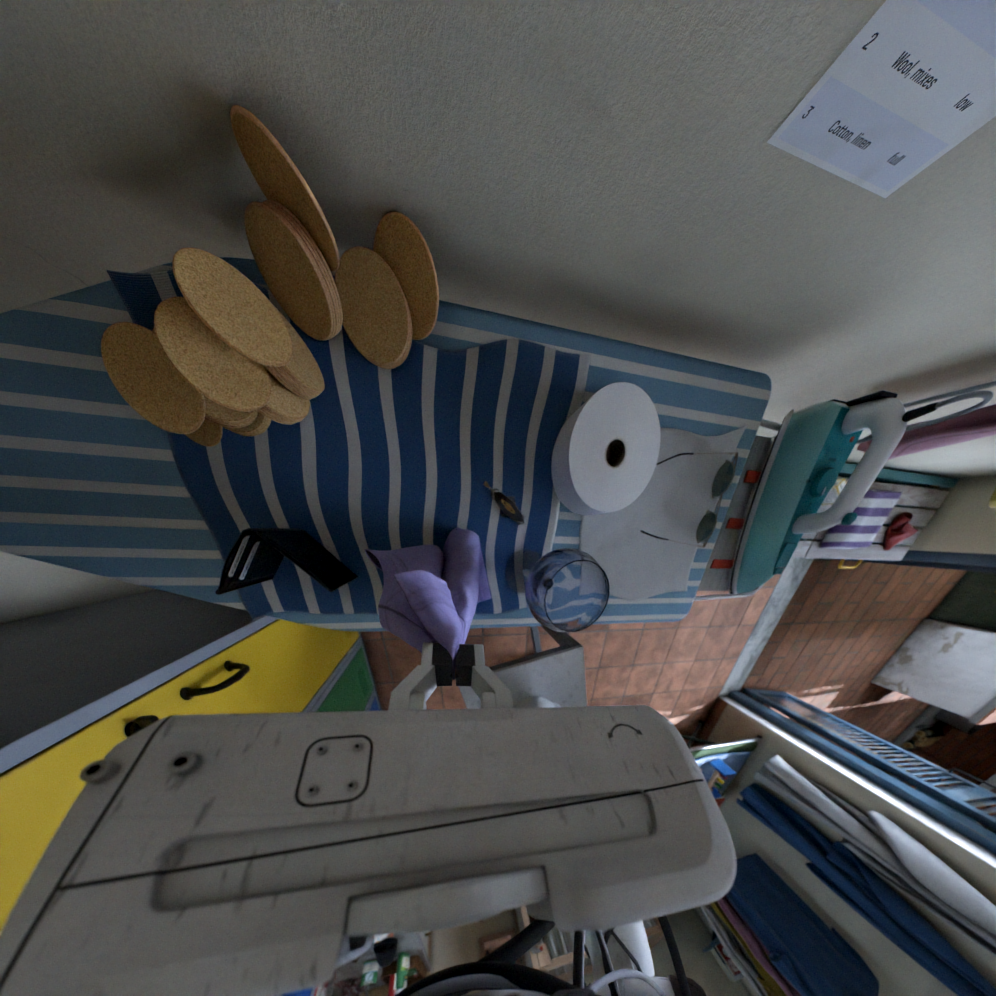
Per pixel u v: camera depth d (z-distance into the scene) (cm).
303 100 18.7
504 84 17.6
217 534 36.5
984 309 32.3
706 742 198.6
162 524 34.9
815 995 130.5
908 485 106.2
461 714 10.5
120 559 35.7
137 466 32.0
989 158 19.9
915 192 22.0
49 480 31.0
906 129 18.6
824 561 169.9
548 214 24.7
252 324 24.1
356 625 46.5
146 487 33.0
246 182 23.4
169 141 21.1
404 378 33.1
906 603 208.8
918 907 126.7
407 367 32.7
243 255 30.0
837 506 43.0
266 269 25.6
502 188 23.0
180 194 24.6
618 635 163.2
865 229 24.7
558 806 9.4
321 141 20.7
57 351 27.0
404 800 8.4
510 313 36.3
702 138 19.6
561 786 9.6
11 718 28.1
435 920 5.9
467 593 21.8
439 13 15.3
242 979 5.8
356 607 44.9
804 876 169.2
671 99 17.9
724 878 8.0
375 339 29.6
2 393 27.5
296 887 6.9
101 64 17.6
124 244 29.4
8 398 27.7
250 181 23.4
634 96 17.9
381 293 27.6
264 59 17.1
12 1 15.6
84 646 43.6
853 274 28.9
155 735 8.1
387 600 19.5
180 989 5.6
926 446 51.0
